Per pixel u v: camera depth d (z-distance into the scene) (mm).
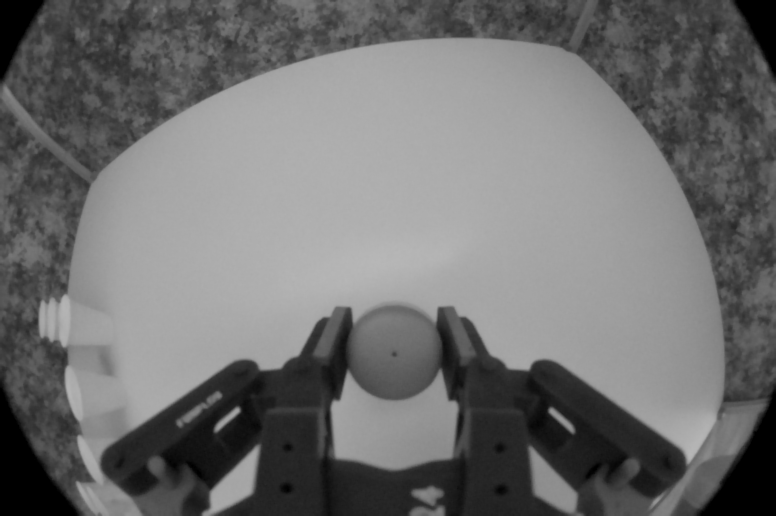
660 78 197
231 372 55
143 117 284
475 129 264
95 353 161
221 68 294
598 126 274
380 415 162
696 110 146
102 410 97
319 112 283
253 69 323
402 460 145
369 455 148
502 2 288
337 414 162
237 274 208
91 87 154
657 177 240
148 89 246
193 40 223
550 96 295
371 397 167
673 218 212
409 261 208
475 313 189
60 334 93
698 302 158
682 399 112
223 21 222
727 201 125
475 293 196
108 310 189
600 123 278
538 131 264
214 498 112
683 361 134
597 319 177
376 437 154
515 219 219
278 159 257
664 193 228
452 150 252
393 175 241
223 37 246
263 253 215
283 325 190
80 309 128
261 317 193
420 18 316
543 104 286
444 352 86
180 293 201
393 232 219
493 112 276
